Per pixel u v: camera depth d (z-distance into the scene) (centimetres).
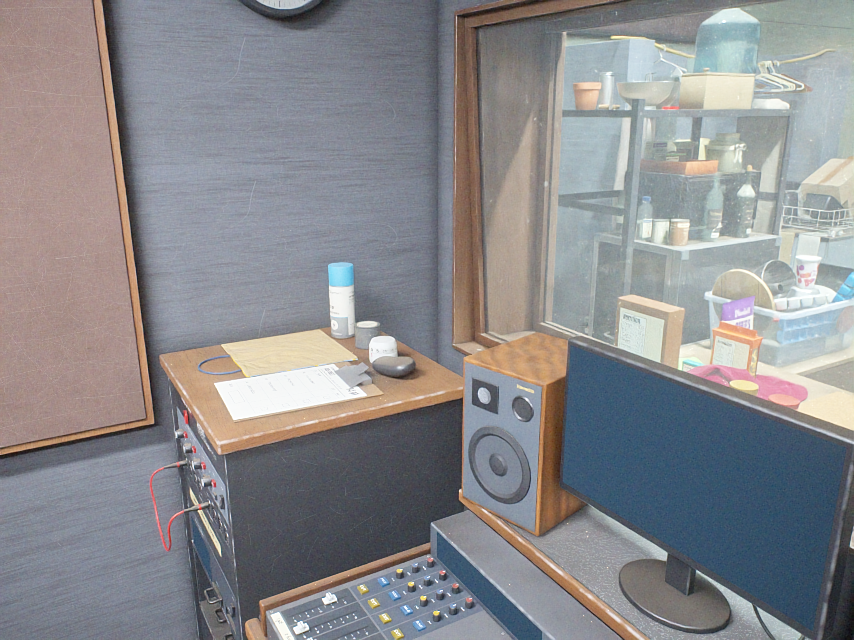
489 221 202.0
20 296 154.8
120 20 156.2
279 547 142.7
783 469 98.0
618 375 121.2
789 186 470.7
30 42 144.3
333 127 186.7
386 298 207.8
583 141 426.3
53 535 176.7
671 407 112.7
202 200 174.6
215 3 164.9
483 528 145.3
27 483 170.5
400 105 194.7
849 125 642.8
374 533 153.9
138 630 194.6
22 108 146.4
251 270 185.2
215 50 167.5
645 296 315.0
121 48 157.6
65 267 157.9
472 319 211.5
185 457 179.0
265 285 188.2
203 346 183.8
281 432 135.5
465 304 208.8
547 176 208.4
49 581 179.0
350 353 175.6
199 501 169.3
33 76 146.0
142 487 185.1
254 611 143.5
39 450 170.0
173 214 171.9
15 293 154.2
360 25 183.5
